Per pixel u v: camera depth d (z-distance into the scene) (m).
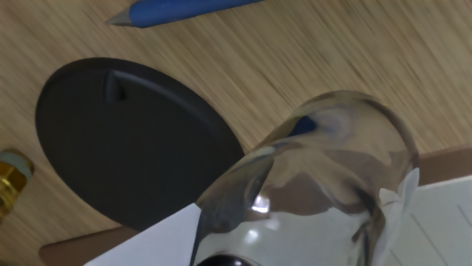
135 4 0.266
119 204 0.354
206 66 0.284
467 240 0.294
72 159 0.343
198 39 0.276
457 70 0.246
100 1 0.280
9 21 0.305
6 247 0.448
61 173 0.354
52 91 0.315
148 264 0.106
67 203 0.389
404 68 0.253
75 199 0.383
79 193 0.360
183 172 0.319
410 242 0.307
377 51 0.252
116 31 0.288
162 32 0.280
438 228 0.295
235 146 0.304
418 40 0.243
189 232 0.123
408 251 0.312
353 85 0.266
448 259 0.306
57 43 0.305
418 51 0.246
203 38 0.275
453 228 0.292
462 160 0.268
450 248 0.301
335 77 0.266
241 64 0.277
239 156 0.306
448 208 0.285
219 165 0.307
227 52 0.276
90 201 0.361
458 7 0.229
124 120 0.310
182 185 0.326
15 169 0.361
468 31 0.234
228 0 0.246
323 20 0.250
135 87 0.294
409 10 0.236
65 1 0.286
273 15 0.256
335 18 0.248
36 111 0.329
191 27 0.273
